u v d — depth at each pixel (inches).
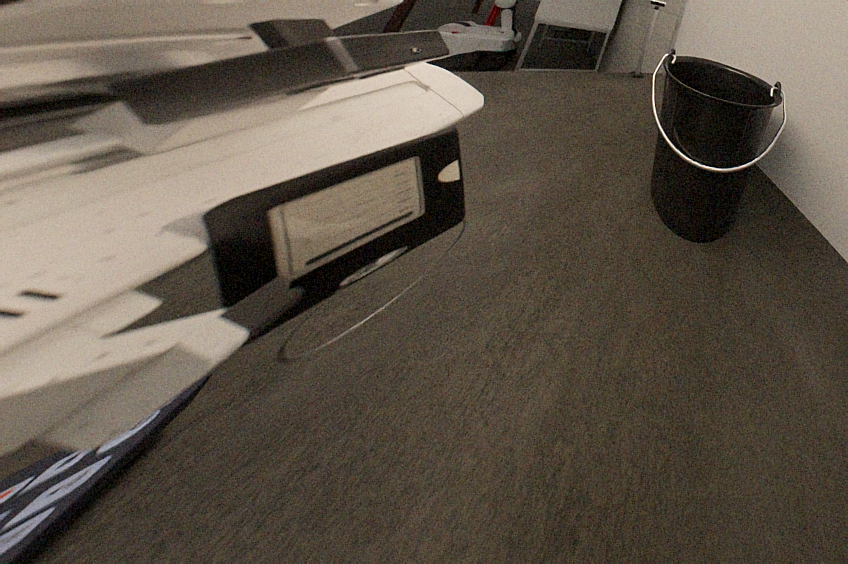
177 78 4.36
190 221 4.63
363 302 9.84
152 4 4.30
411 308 9.71
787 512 8.27
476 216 12.42
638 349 9.52
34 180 4.38
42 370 4.05
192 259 5.11
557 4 80.14
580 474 7.75
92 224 4.36
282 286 4.94
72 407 4.24
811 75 20.01
